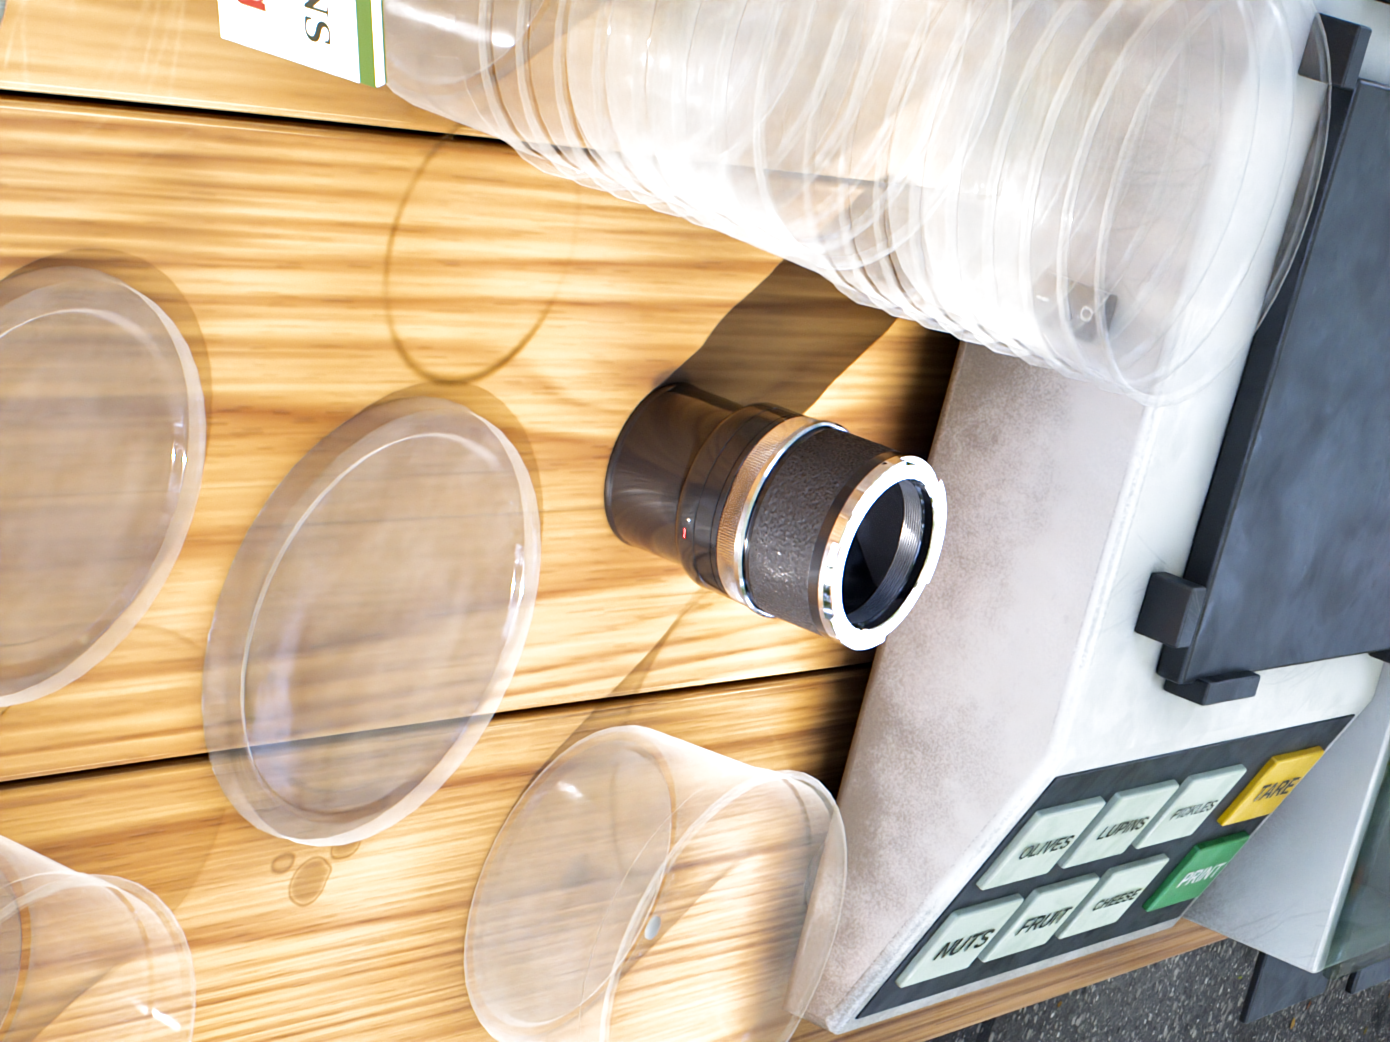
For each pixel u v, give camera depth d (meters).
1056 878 1.068
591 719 0.896
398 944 0.850
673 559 0.865
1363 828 1.213
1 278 0.633
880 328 0.957
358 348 0.745
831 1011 1.018
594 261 0.817
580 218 0.804
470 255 0.770
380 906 0.836
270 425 0.727
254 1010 0.802
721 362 0.888
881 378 0.969
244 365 0.711
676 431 0.852
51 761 0.700
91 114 0.638
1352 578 1.105
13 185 0.626
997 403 0.967
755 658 0.964
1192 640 1.005
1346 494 1.072
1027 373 0.962
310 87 0.695
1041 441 0.963
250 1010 0.801
